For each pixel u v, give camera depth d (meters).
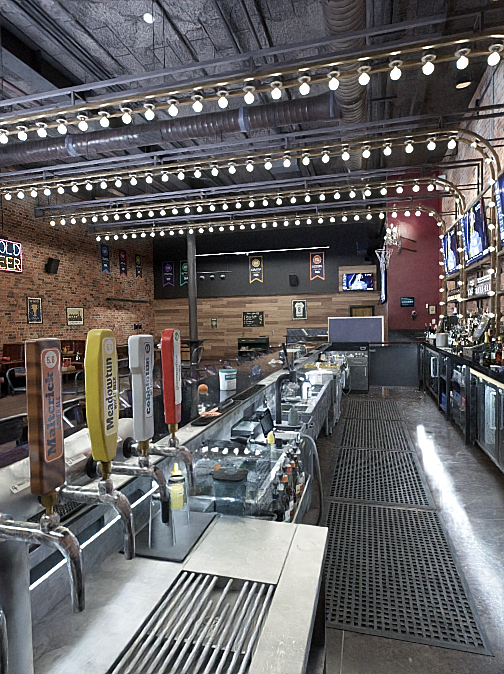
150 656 0.845
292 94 7.562
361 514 3.350
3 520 0.607
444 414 6.781
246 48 6.261
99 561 1.156
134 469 0.830
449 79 7.176
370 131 5.856
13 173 7.197
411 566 2.638
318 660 1.289
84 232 13.528
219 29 5.843
